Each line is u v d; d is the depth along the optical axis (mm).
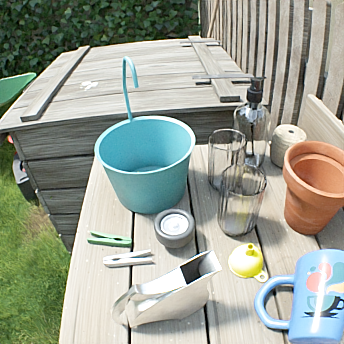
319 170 414
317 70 643
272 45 923
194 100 762
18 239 1384
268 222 431
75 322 312
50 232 1406
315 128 521
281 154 510
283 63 859
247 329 296
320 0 527
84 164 856
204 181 519
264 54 1034
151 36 2504
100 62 1119
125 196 437
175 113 759
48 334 968
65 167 859
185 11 2415
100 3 2245
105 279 368
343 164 380
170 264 384
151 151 538
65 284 1185
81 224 450
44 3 2152
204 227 434
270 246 394
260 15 974
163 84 865
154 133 517
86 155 848
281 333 283
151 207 445
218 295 340
